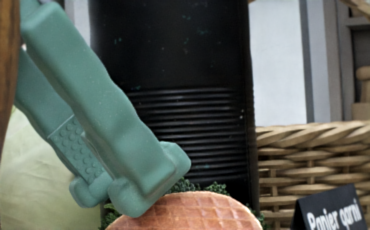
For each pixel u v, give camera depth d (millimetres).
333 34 2495
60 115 409
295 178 612
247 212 358
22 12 331
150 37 490
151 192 357
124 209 361
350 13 2756
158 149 356
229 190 504
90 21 524
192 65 491
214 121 497
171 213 372
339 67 2508
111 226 378
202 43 492
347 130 599
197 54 491
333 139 597
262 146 609
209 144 497
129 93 499
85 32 3424
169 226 367
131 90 498
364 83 2584
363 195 624
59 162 592
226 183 502
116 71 503
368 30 2739
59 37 331
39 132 415
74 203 599
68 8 3347
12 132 593
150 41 491
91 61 338
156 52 491
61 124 409
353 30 2758
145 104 495
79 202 413
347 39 2740
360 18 2571
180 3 488
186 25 489
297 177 613
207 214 365
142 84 494
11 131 594
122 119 347
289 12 5356
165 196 380
